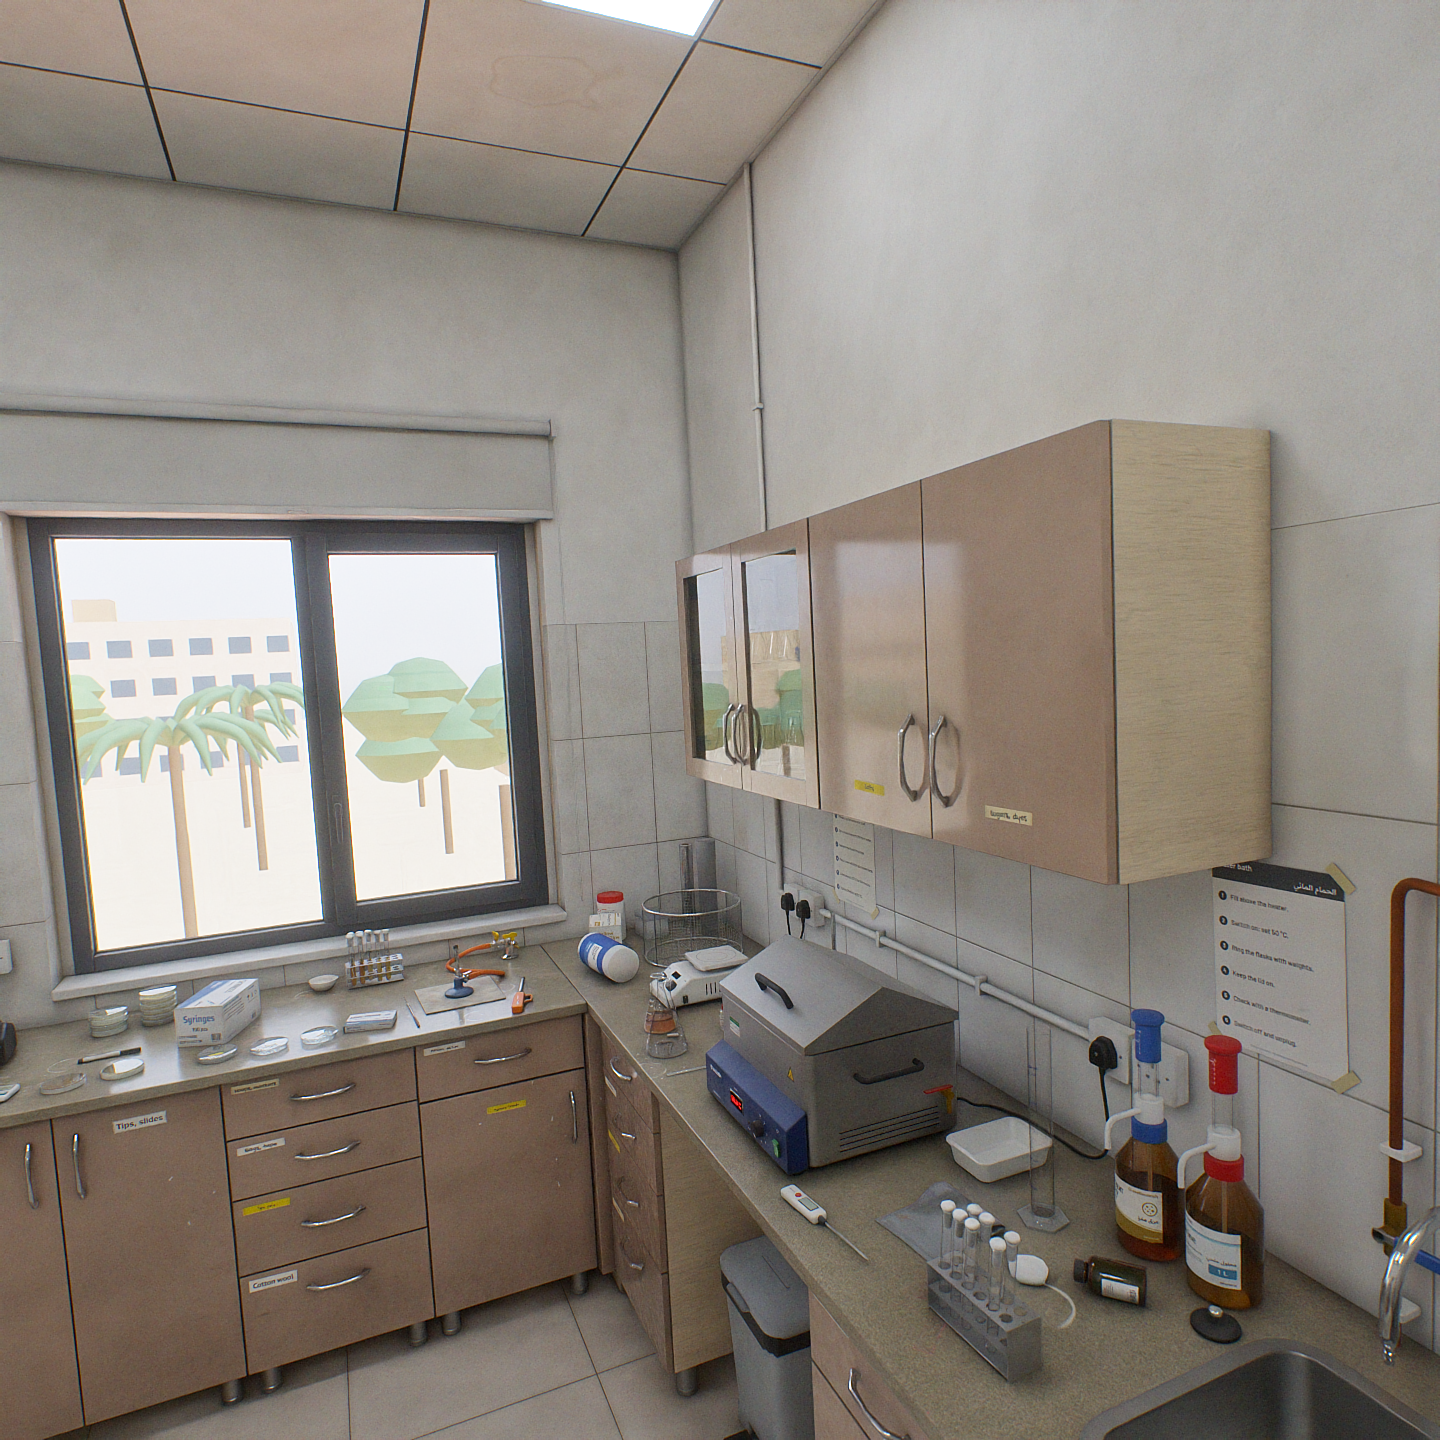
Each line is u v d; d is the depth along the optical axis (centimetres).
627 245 325.8
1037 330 175.0
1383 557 121.6
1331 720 129.5
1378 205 118.9
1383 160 117.9
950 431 200.7
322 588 302.0
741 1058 196.1
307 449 287.7
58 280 262.1
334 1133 244.7
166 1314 231.3
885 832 236.7
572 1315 269.2
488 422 305.0
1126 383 157.1
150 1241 229.1
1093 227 161.0
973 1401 118.9
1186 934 154.6
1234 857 135.9
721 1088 197.6
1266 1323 129.9
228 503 280.0
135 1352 229.1
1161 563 127.2
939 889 217.3
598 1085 268.9
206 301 276.6
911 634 164.0
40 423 260.7
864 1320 134.3
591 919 312.7
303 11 204.3
